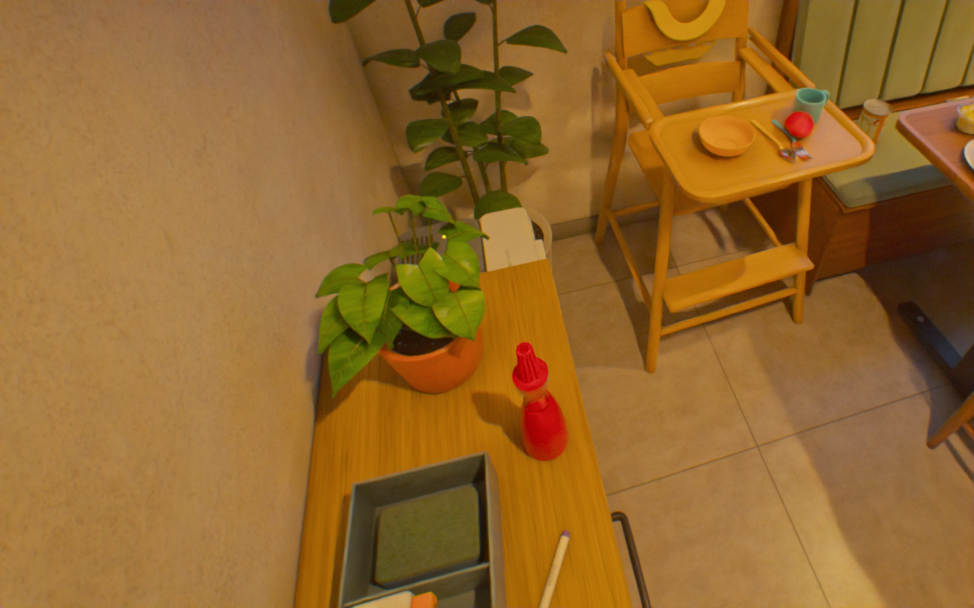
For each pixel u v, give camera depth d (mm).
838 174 1499
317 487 608
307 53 916
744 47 1464
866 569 1219
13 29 348
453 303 570
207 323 490
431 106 1433
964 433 1440
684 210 1291
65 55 387
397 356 607
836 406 1487
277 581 517
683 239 1912
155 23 503
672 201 1229
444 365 635
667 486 1336
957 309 1720
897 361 1587
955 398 1509
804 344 1622
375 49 1294
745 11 1394
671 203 1230
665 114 1685
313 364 694
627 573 1207
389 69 1335
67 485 322
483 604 531
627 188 1846
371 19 1247
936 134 1170
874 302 1734
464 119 1264
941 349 1565
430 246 606
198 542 422
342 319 561
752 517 1290
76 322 351
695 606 1167
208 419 464
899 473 1366
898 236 1670
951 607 1173
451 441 646
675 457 1385
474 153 1277
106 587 334
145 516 375
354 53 1246
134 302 406
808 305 1722
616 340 1622
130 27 465
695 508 1302
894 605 1173
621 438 1417
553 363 719
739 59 1484
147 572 367
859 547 1250
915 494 1332
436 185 1248
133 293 406
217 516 450
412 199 598
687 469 1365
